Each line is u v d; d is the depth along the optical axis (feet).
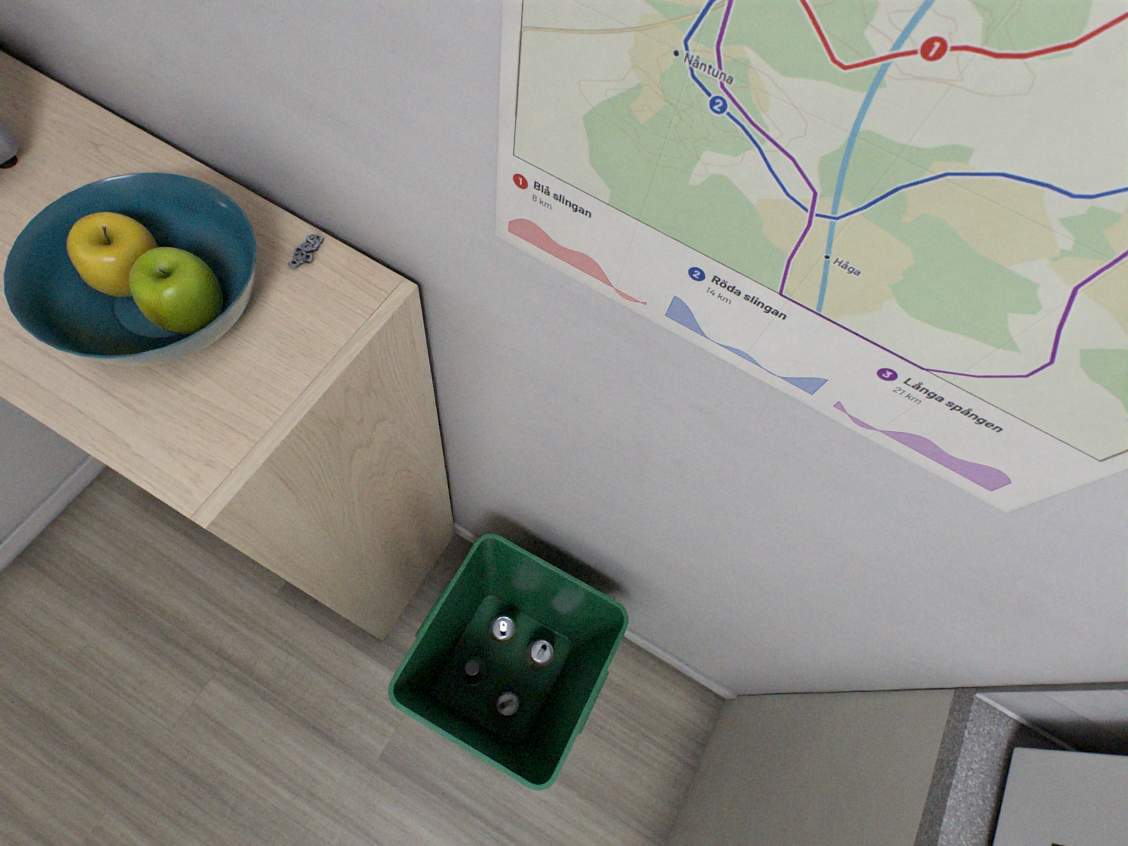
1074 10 0.841
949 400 1.494
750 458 2.165
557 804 4.930
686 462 2.428
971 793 2.510
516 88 1.420
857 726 3.344
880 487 1.914
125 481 5.579
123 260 1.948
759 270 1.477
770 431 1.977
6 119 2.410
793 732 3.957
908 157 1.101
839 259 1.340
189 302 1.935
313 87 1.791
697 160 1.326
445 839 4.757
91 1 2.021
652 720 5.252
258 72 1.867
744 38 1.084
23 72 2.514
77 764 4.697
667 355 1.938
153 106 2.361
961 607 2.231
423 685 4.681
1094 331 1.178
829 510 2.170
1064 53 0.881
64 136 2.407
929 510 1.879
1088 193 1.003
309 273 2.276
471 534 5.491
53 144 2.386
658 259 1.621
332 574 3.168
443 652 4.838
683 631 4.468
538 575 4.240
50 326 1.941
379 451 2.850
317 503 2.528
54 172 2.334
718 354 1.802
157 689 4.952
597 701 5.266
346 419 2.359
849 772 3.190
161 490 1.906
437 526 4.834
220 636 5.155
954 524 1.870
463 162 1.716
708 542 2.946
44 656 4.960
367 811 4.775
